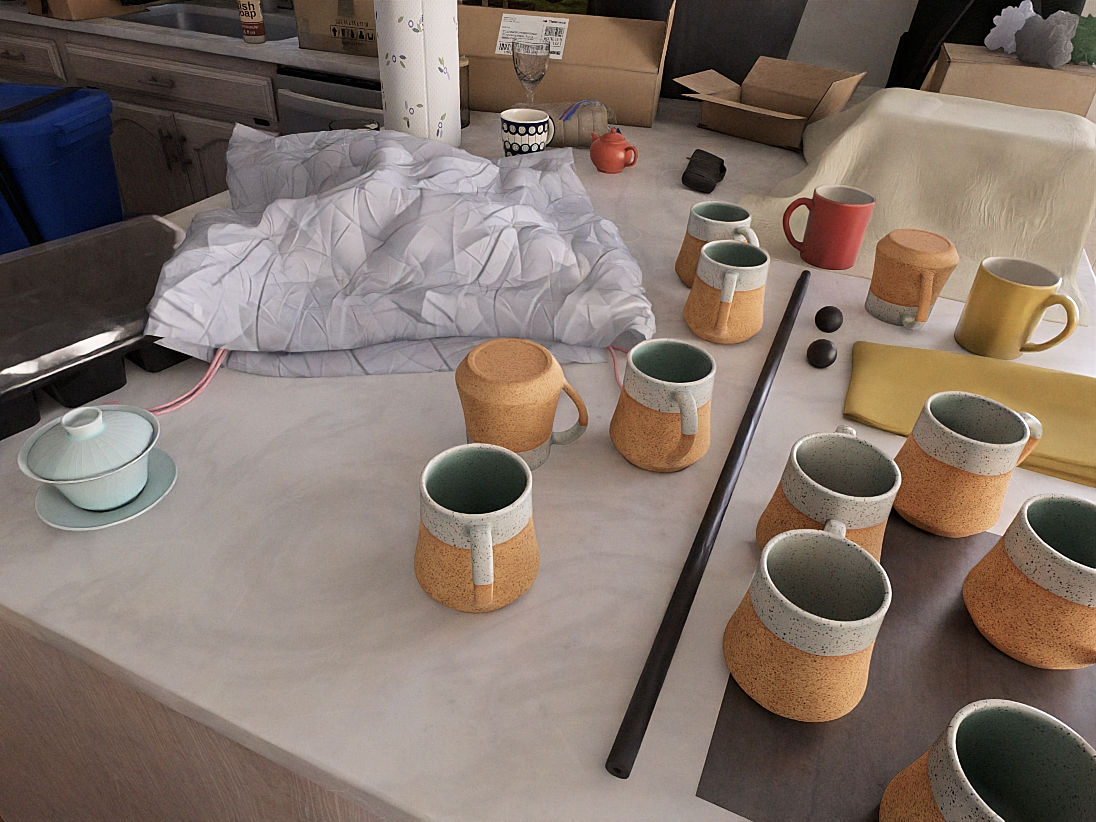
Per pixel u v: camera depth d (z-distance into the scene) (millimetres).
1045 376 816
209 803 639
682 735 483
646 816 440
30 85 2086
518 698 499
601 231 940
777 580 525
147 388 768
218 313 772
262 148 1132
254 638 528
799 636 448
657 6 1759
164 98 2410
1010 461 593
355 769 455
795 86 1684
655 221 1206
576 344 866
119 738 647
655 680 498
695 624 555
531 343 678
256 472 670
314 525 620
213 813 650
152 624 533
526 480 531
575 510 649
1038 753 403
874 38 2055
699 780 459
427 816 434
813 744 481
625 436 684
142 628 530
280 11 2700
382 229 884
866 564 482
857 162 1235
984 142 1147
